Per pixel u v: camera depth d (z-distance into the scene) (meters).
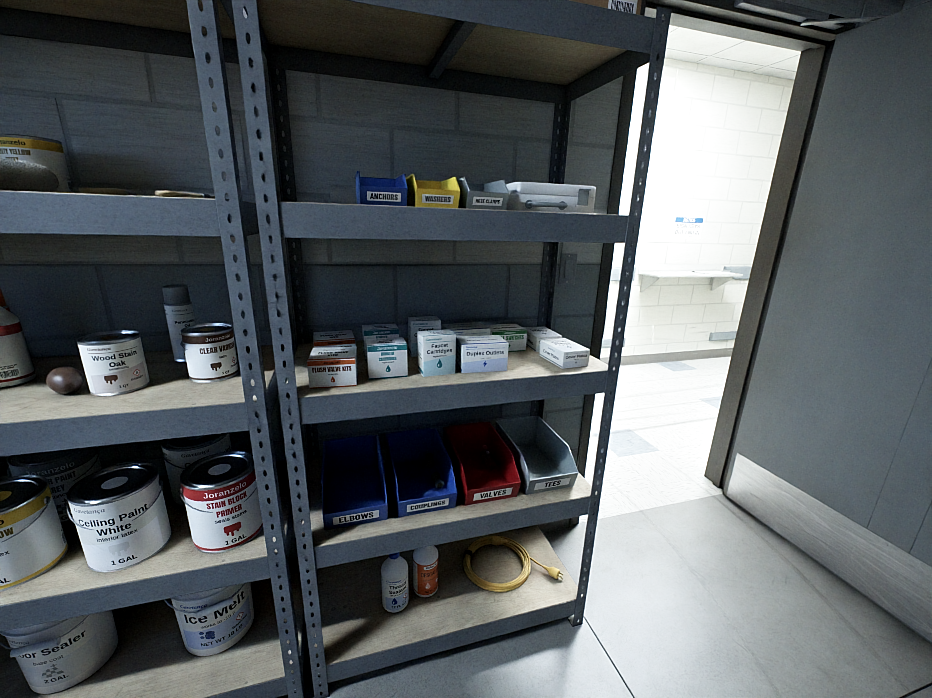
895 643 1.442
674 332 4.312
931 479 1.406
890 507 1.518
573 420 1.786
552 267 1.525
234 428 0.925
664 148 3.667
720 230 4.106
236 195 0.795
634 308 4.076
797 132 1.777
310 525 1.048
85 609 0.946
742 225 4.164
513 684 1.278
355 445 1.385
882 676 1.333
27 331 1.137
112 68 1.031
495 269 1.482
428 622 1.338
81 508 0.927
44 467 1.064
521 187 1.074
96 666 1.163
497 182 1.077
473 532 1.214
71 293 1.141
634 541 1.873
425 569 1.385
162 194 0.841
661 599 1.585
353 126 1.221
